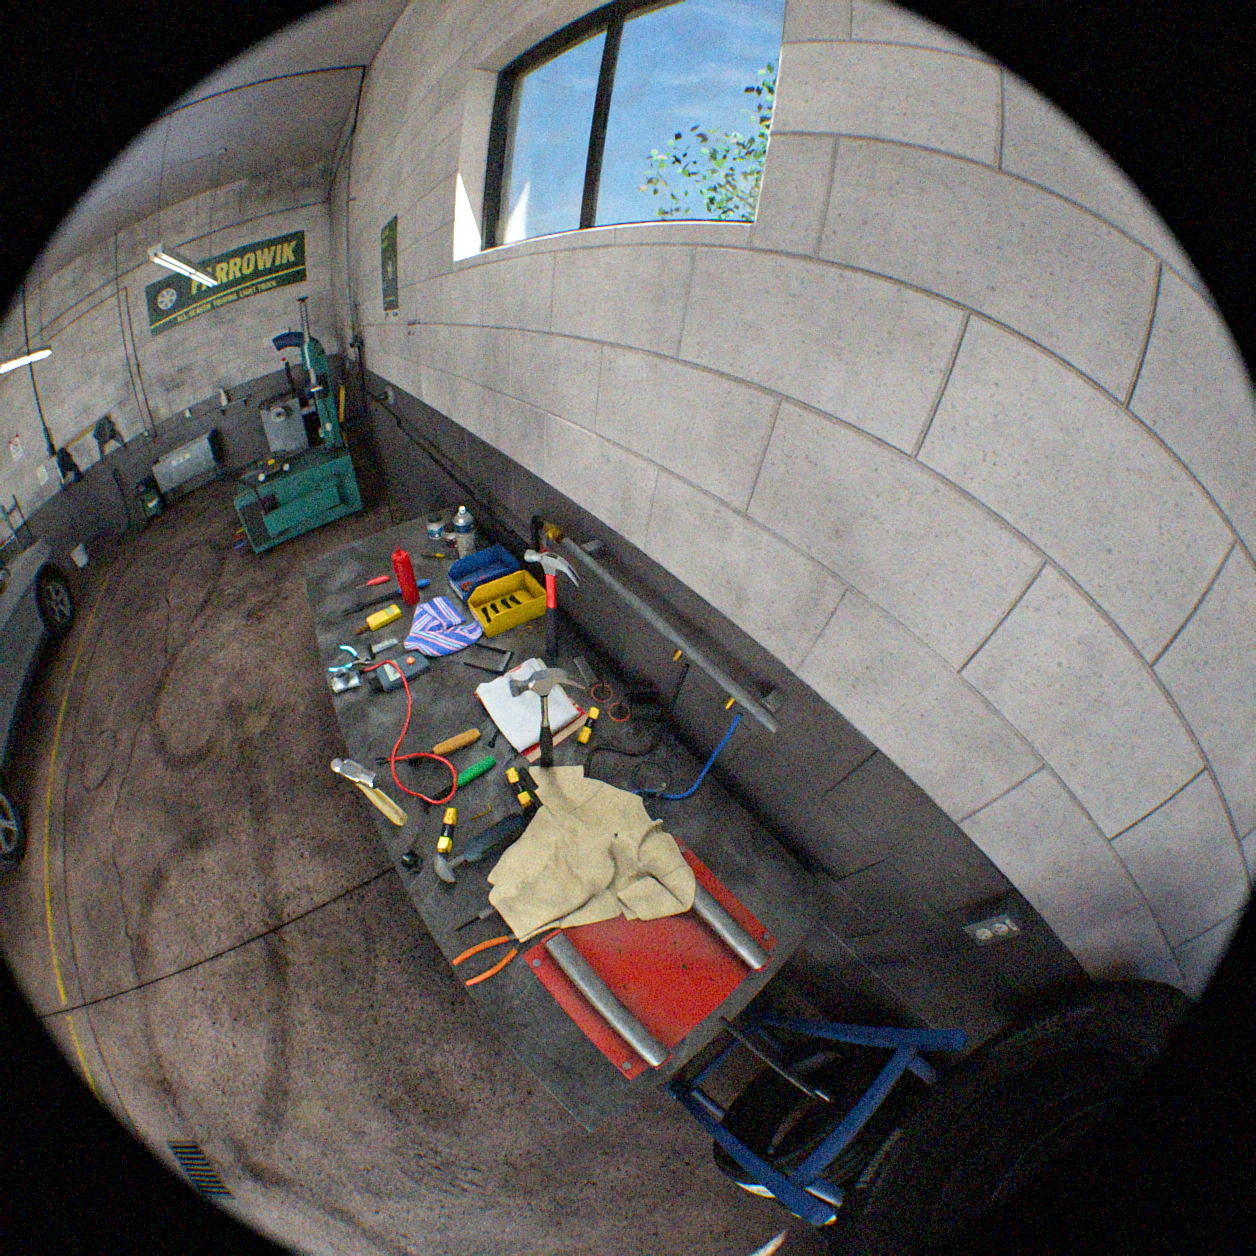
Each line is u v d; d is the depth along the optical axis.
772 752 0.762
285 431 3.544
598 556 0.943
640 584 0.890
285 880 1.142
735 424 0.528
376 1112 0.577
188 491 3.443
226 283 2.105
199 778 1.298
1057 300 0.121
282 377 3.633
